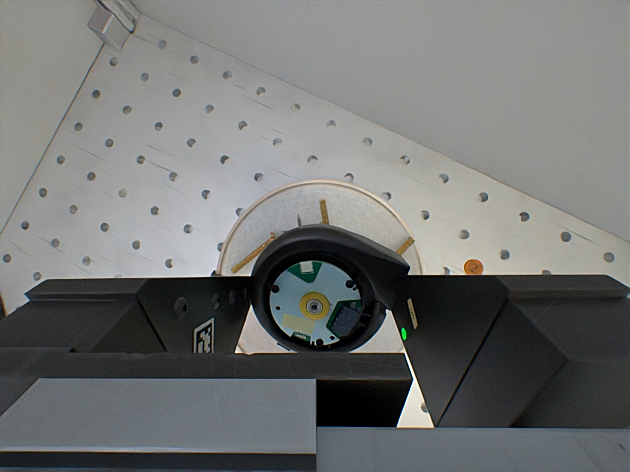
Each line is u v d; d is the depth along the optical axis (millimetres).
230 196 308
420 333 92
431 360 83
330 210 273
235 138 311
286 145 306
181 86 320
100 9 303
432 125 253
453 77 191
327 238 115
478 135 235
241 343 255
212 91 316
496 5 137
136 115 322
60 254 319
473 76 182
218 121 314
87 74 329
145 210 314
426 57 186
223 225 307
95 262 315
